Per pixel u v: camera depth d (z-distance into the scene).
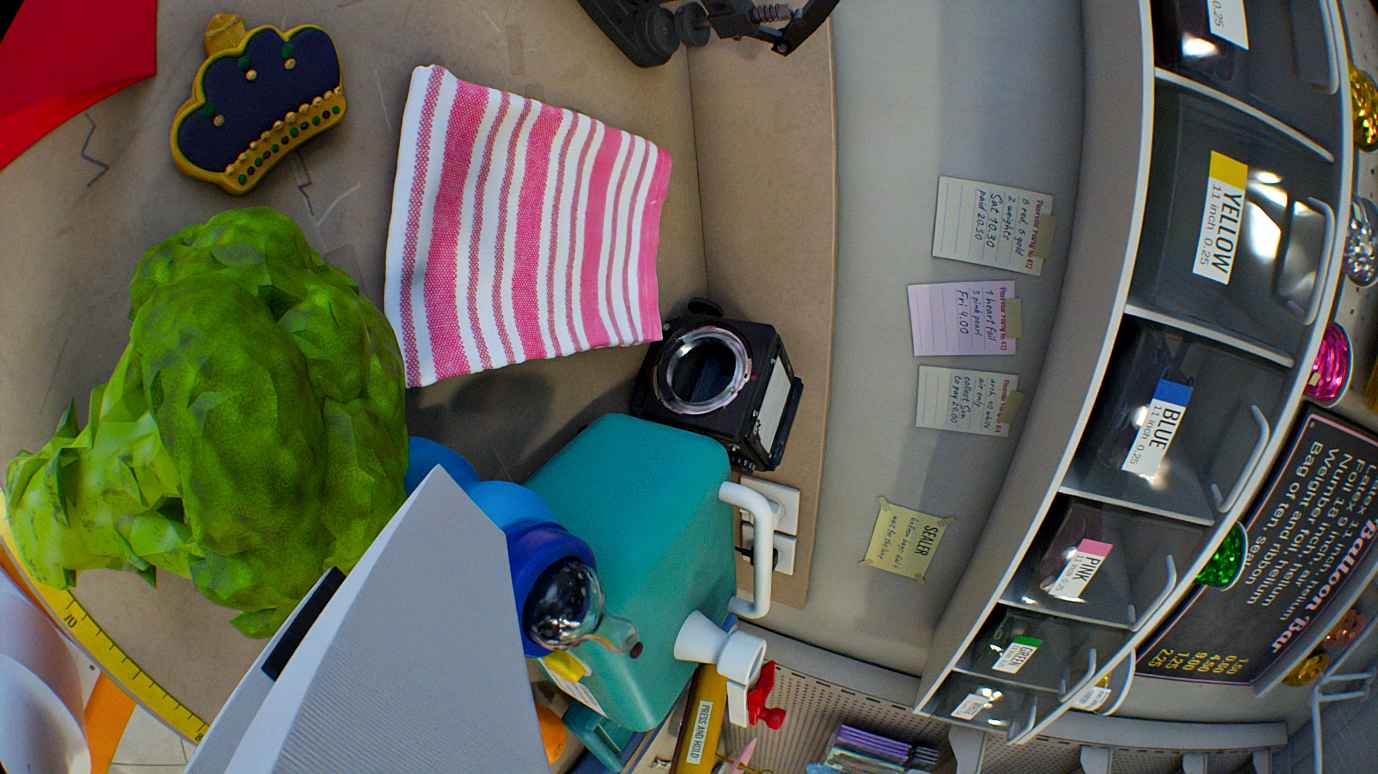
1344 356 0.110
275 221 0.084
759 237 0.448
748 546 0.698
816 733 0.900
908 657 0.708
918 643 0.676
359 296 0.125
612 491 0.282
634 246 0.359
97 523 0.055
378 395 0.112
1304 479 0.212
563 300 0.307
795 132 0.374
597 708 0.310
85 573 0.066
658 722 0.311
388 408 0.116
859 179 0.389
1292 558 0.239
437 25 0.176
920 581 0.602
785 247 0.440
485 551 0.062
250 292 0.073
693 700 0.529
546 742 0.315
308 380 0.082
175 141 0.083
